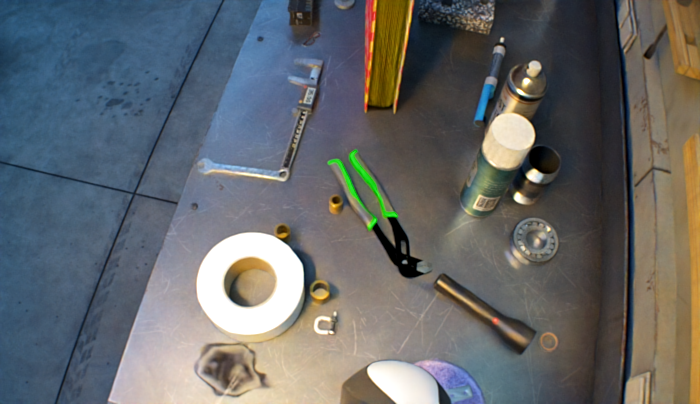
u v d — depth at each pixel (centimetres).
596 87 105.3
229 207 91.7
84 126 205.3
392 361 50.9
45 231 185.4
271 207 91.9
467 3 108.8
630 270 86.0
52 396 160.2
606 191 92.6
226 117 99.7
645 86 83.9
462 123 100.3
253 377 79.6
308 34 109.0
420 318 84.2
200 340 81.8
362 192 93.5
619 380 71.4
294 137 97.2
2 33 228.2
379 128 99.3
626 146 97.7
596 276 87.6
